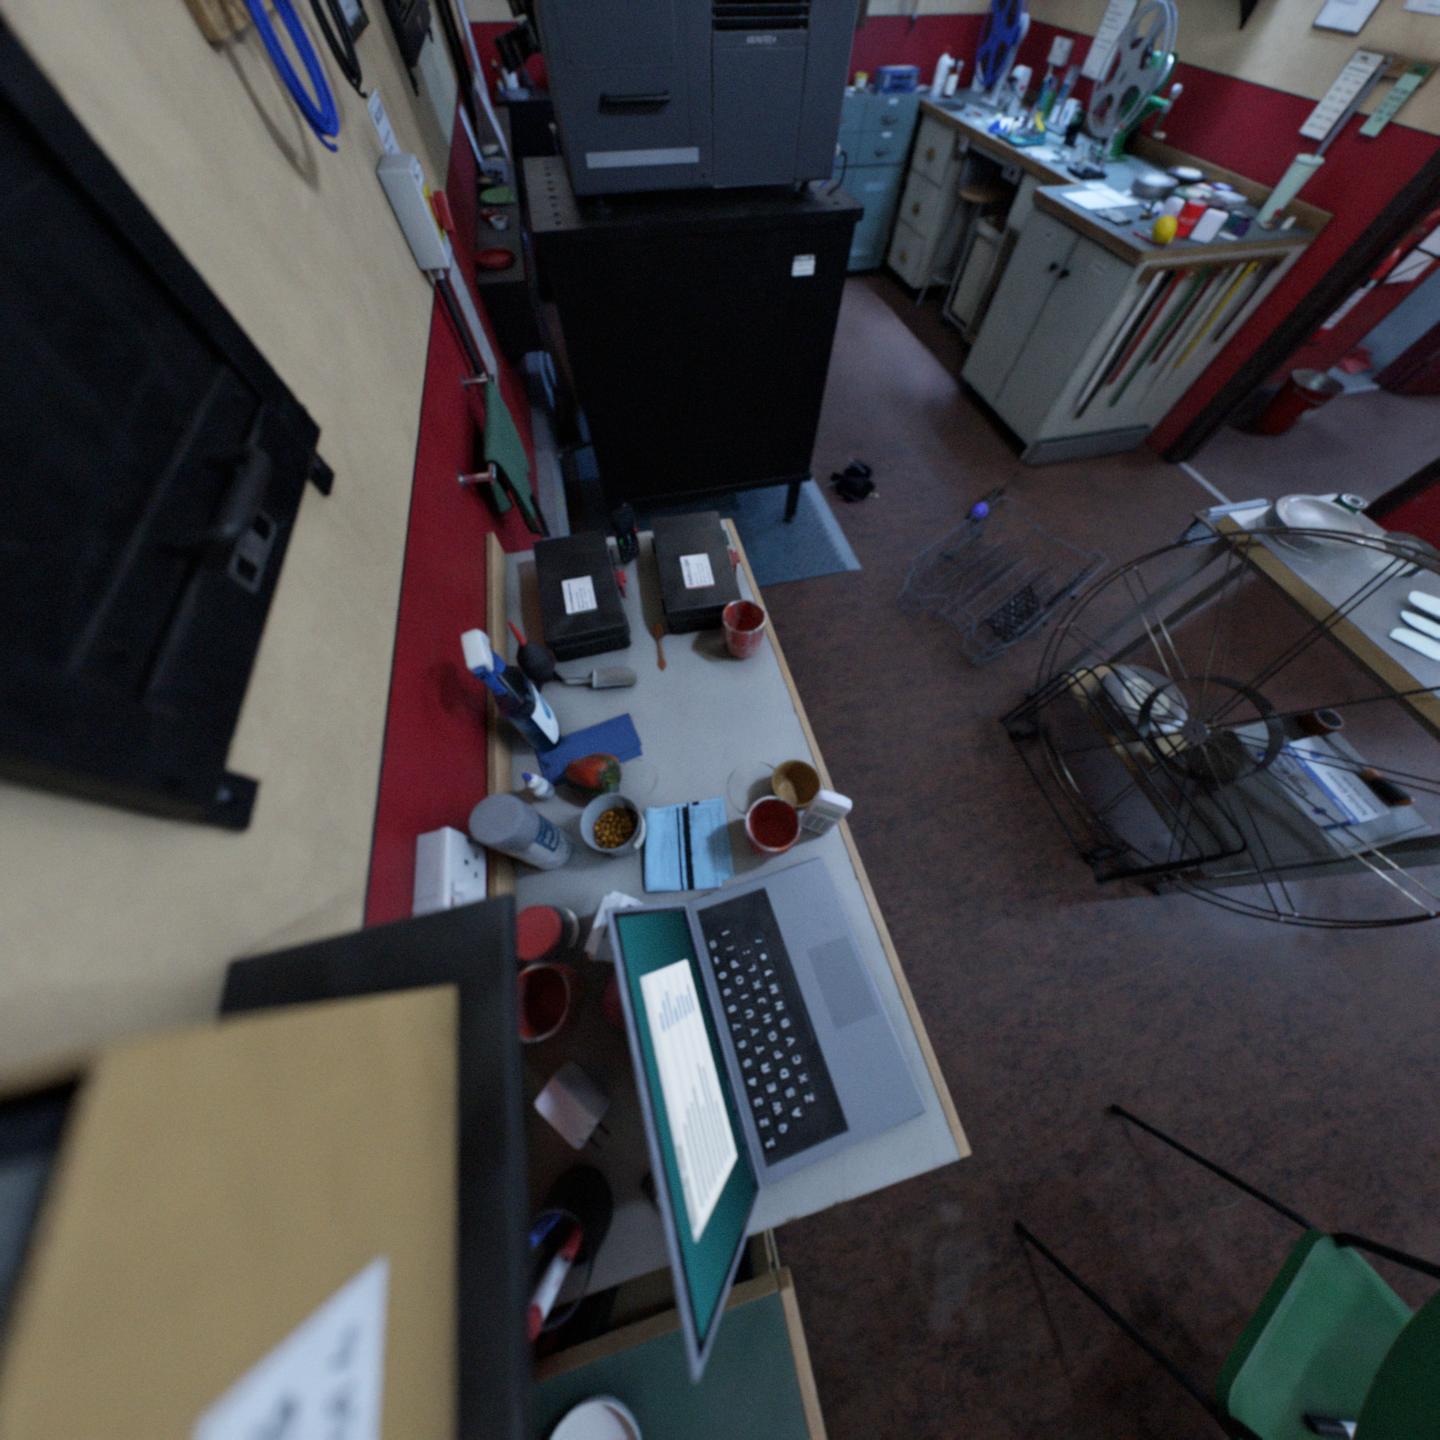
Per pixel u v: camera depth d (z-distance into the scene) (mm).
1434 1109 1266
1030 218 2279
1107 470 2615
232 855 289
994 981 1400
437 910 287
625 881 674
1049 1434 994
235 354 349
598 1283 483
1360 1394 727
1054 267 2193
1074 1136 1230
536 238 1226
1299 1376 735
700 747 779
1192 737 1232
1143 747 1562
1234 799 1239
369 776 431
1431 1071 1307
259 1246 137
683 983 530
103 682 225
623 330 1459
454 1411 194
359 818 406
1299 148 1953
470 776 635
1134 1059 1311
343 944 277
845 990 598
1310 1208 1168
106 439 256
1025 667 1957
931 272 3356
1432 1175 1201
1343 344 2628
